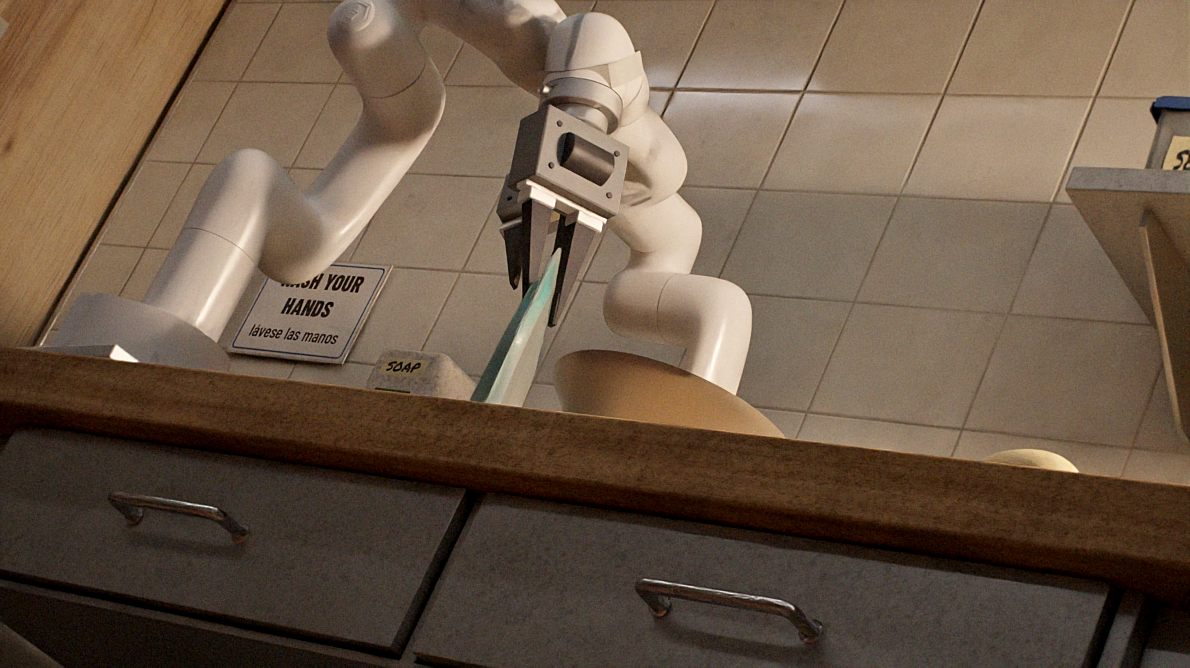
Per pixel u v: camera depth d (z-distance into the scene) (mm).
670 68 3382
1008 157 2996
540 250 2365
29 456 2309
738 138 3242
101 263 3768
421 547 2000
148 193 3808
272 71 3825
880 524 1756
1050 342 2813
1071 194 2573
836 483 1793
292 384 2140
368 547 2029
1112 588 1671
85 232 3814
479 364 3246
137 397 2233
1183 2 2996
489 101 3531
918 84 3137
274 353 3444
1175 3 3002
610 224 2799
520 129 2419
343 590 2016
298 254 2551
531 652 1883
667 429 1901
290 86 3781
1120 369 2746
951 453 2795
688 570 1853
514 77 2539
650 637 1836
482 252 3363
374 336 3376
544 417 1972
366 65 2552
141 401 2227
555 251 2502
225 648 2115
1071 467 1779
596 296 3210
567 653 1866
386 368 3181
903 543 1764
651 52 3419
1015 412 2783
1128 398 2719
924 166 3055
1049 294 2851
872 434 2865
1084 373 2766
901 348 2914
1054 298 2845
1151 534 1642
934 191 3024
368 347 3370
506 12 2481
